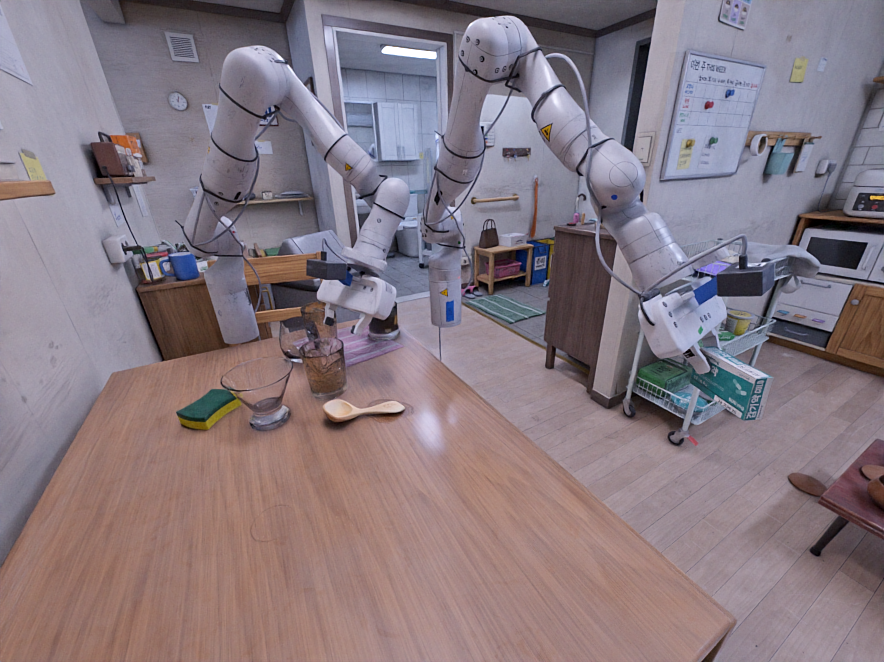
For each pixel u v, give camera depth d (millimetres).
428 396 737
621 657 340
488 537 453
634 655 341
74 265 886
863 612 991
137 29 2500
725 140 1533
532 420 1774
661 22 1257
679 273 510
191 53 2665
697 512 1286
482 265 3715
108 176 1177
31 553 451
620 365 1767
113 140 1383
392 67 4406
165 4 2517
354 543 451
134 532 474
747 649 924
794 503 1308
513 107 3275
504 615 374
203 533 470
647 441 1618
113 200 1252
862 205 1919
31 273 704
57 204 877
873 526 969
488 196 3468
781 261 1362
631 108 3324
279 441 626
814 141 1952
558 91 567
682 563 1125
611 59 3366
